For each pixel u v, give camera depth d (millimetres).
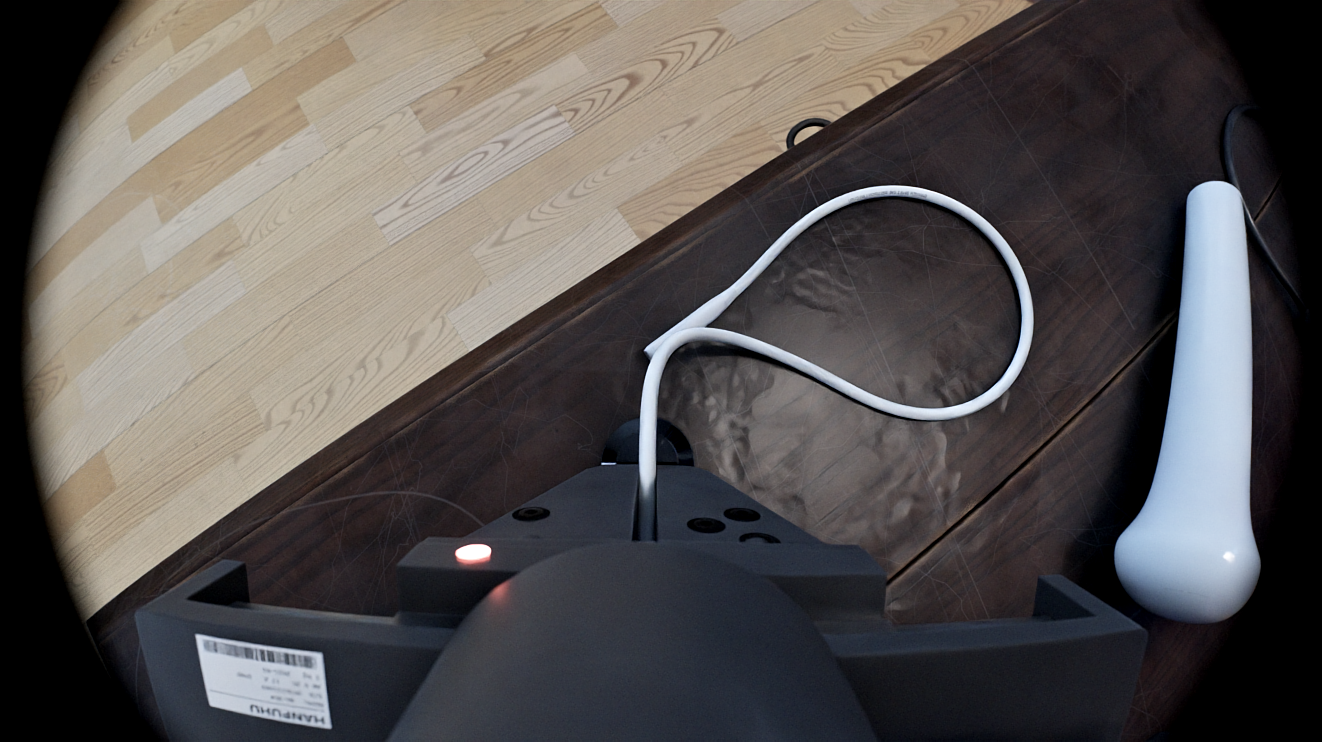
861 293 243
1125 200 259
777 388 233
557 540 92
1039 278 247
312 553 212
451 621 79
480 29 872
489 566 81
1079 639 71
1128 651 71
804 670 51
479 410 228
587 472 156
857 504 222
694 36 876
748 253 247
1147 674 207
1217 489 182
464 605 80
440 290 766
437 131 825
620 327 237
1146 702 204
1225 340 205
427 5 883
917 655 71
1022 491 225
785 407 231
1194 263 231
